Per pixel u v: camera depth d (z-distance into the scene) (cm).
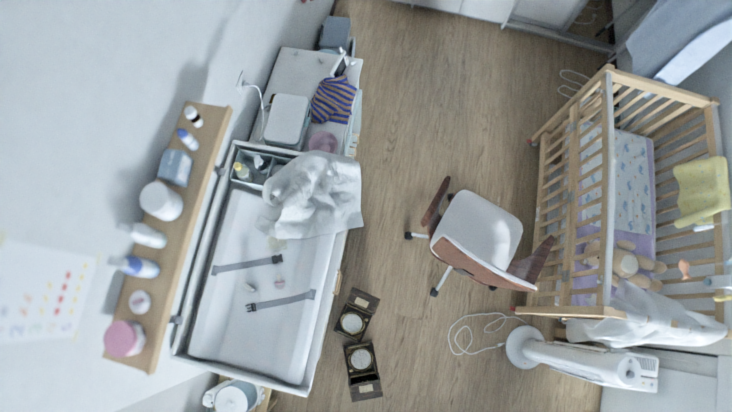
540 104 259.7
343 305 224.3
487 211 192.5
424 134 252.4
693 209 161.0
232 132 149.3
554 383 212.0
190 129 105.5
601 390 210.4
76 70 64.9
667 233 185.4
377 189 242.5
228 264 136.8
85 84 68.1
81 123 69.6
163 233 96.4
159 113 96.5
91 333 84.2
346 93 168.9
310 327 130.2
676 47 152.4
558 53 271.8
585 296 174.7
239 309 135.6
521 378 213.1
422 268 230.0
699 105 162.3
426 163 247.2
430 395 211.1
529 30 273.0
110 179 82.5
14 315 60.6
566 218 179.0
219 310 133.2
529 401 209.5
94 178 76.9
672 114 174.5
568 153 195.8
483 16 268.9
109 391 94.6
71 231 72.7
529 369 214.4
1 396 59.3
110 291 89.7
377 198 241.0
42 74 57.6
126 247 93.8
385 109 257.0
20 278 61.0
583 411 207.4
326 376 213.8
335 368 215.0
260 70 163.3
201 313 130.8
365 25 275.6
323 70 173.4
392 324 221.6
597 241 170.7
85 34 64.7
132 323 88.0
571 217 174.1
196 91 113.4
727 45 159.5
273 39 169.5
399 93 260.4
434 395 211.0
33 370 66.7
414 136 252.0
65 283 73.0
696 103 161.7
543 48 272.7
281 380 131.4
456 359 216.3
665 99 202.9
